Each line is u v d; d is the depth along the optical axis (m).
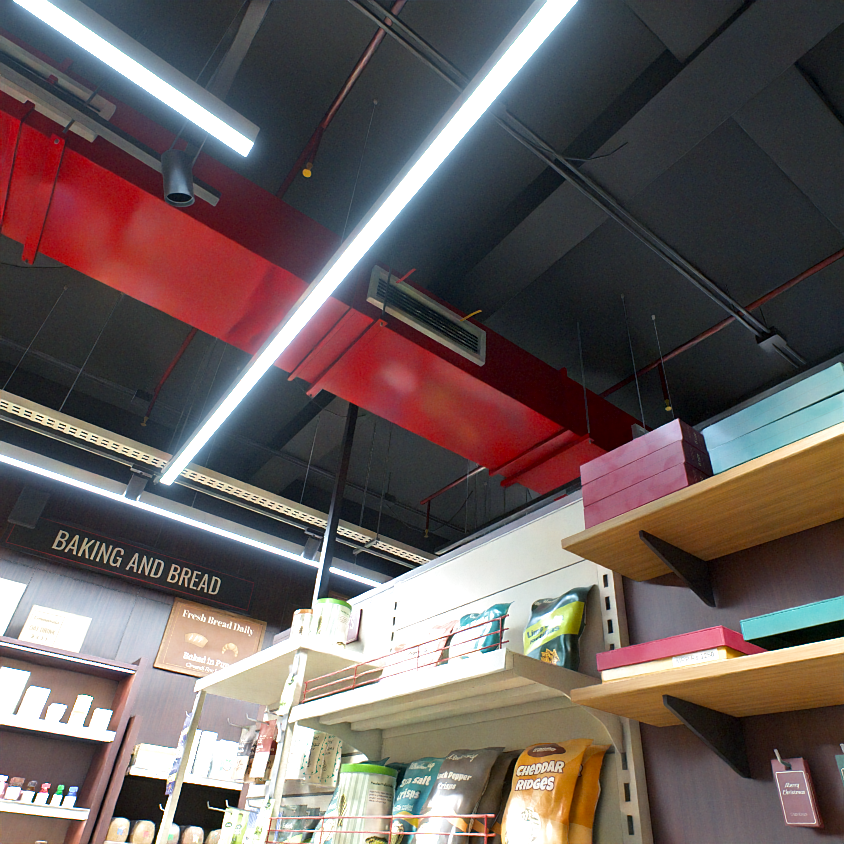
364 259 2.608
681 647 0.921
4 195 2.125
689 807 1.050
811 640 0.901
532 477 3.382
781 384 2.295
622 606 1.313
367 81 2.506
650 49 2.332
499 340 2.991
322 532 3.618
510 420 2.979
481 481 4.962
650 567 1.245
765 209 2.832
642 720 1.112
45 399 4.224
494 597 1.631
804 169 2.478
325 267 1.934
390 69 2.461
